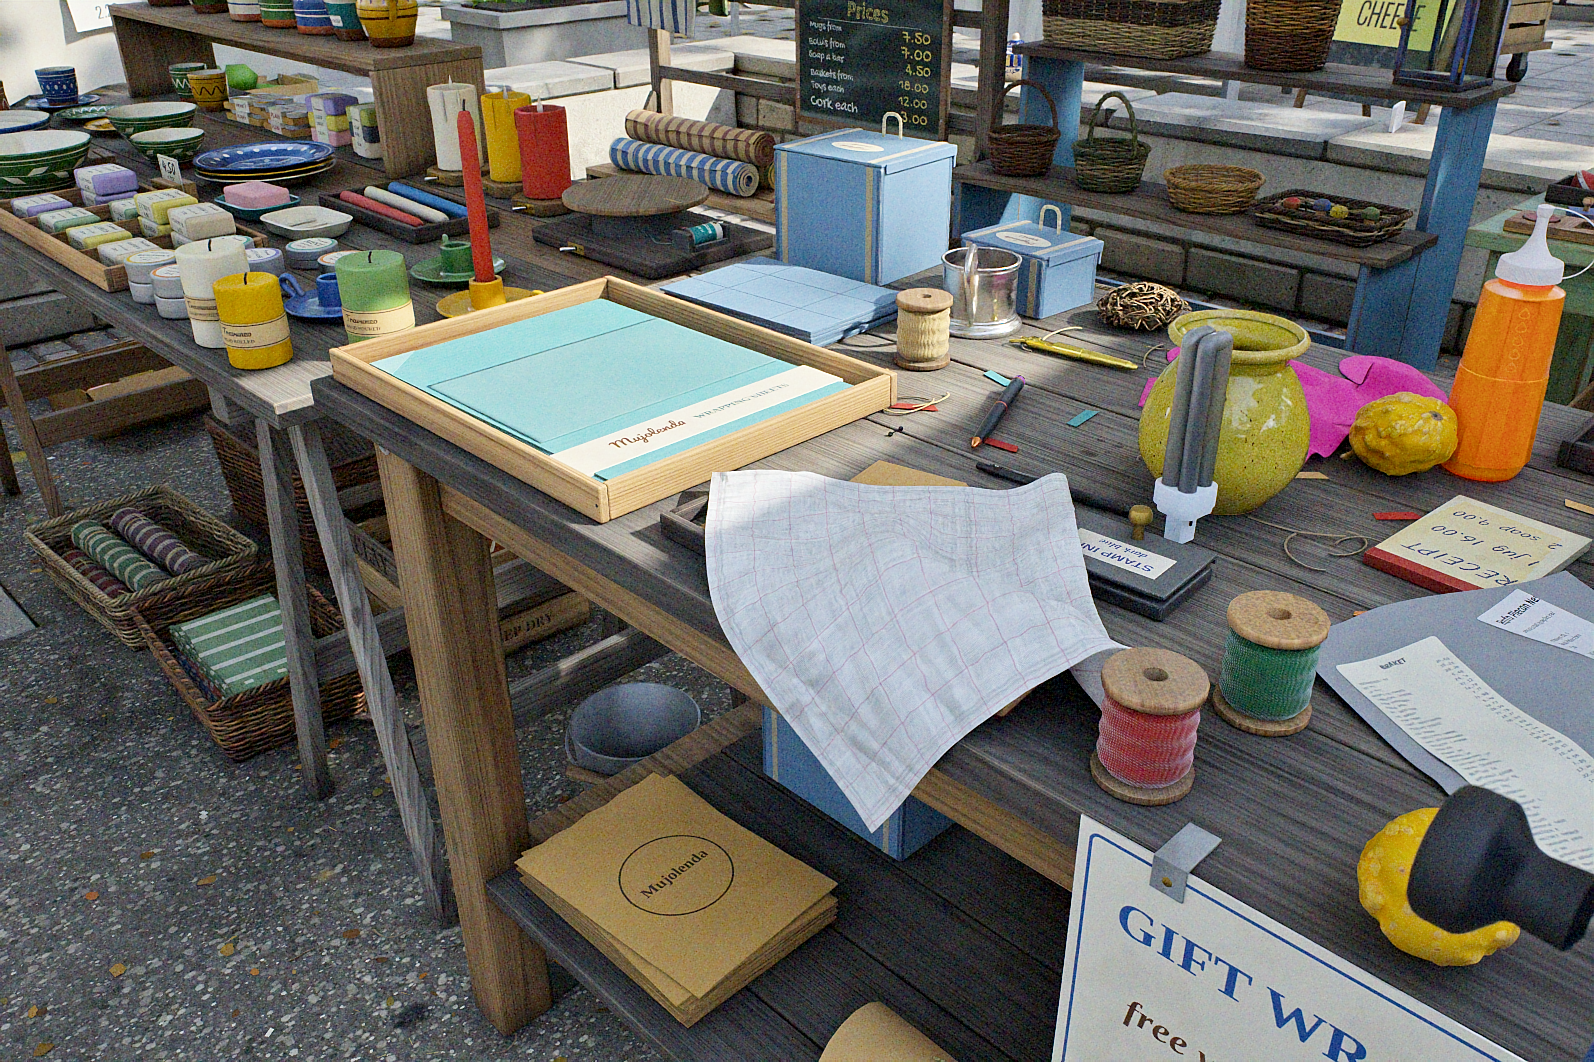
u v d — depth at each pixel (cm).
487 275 142.9
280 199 183.2
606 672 178.9
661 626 99.1
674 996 122.1
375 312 129.7
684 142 386.3
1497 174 325.2
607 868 136.8
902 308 116.8
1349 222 249.3
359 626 152.9
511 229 177.6
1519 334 91.4
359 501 236.5
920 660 72.0
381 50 203.0
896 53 343.8
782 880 134.8
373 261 131.2
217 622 213.6
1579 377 253.8
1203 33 295.6
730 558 84.0
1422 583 83.3
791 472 95.0
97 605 224.7
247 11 234.9
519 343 120.1
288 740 200.9
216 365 132.3
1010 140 299.8
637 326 123.7
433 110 196.5
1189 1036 64.3
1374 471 98.6
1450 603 79.2
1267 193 370.4
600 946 130.7
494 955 145.3
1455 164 259.9
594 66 477.9
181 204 168.5
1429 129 360.4
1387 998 54.8
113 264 157.3
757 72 501.3
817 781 148.5
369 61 196.2
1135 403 110.8
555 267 161.6
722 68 501.2
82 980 160.0
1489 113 263.4
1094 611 78.9
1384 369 109.9
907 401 111.7
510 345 119.6
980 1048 120.5
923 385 115.0
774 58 491.2
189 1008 156.0
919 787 83.0
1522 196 323.5
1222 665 71.1
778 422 101.0
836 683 75.3
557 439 100.8
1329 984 56.8
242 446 249.9
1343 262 361.4
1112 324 128.6
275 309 129.9
